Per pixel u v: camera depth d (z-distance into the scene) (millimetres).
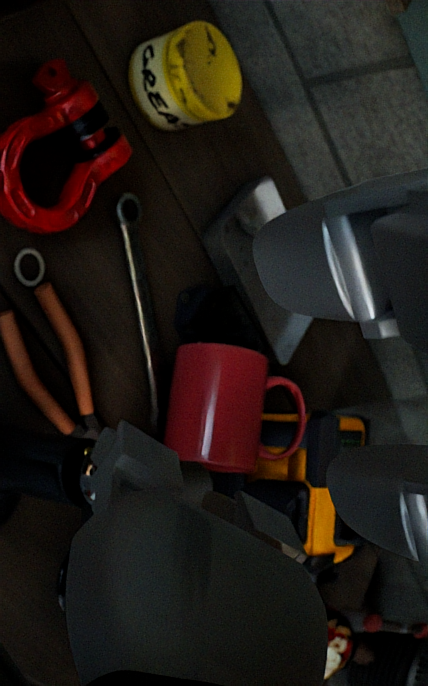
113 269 558
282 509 550
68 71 534
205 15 699
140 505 194
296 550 241
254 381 549
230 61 615
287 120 794
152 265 597
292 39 721
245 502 258
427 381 980
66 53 533
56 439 387
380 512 133
